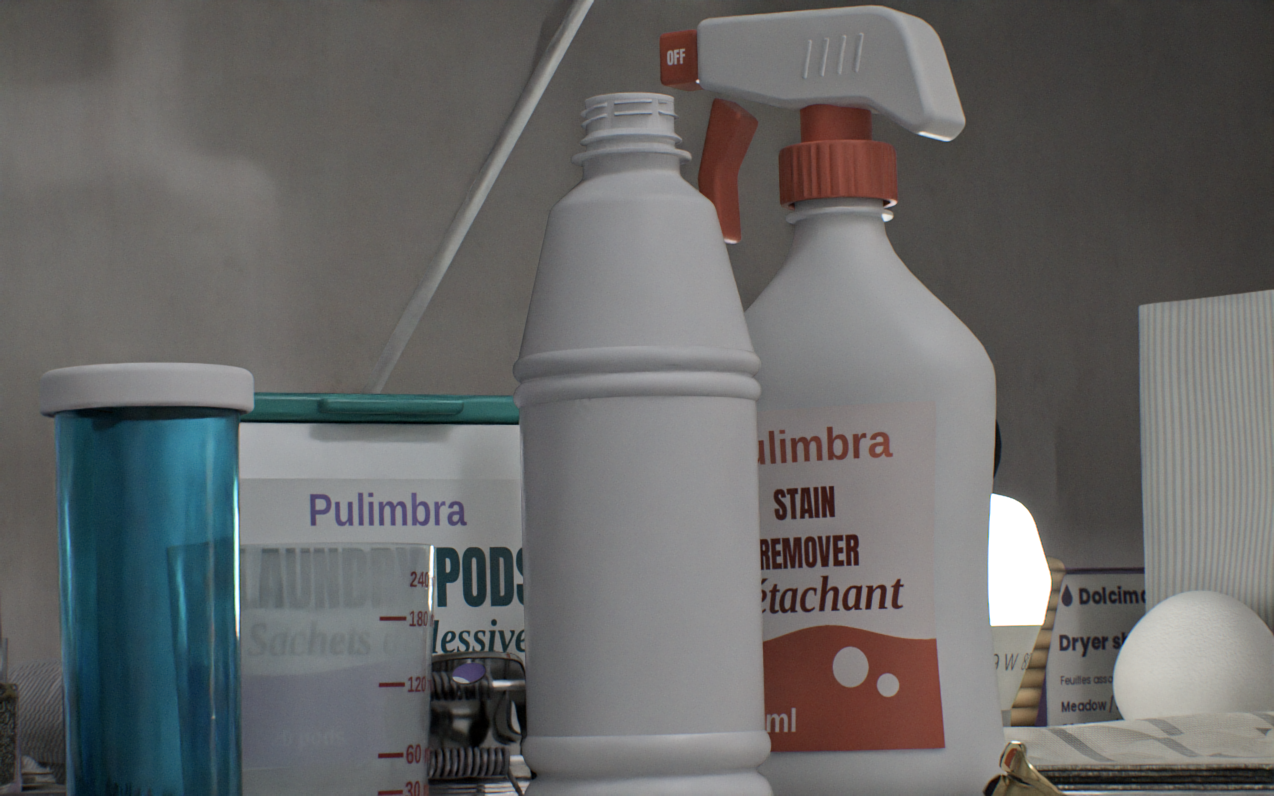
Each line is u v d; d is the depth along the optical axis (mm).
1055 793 963
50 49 1610
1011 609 1257
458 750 1012
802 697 1006
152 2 1644
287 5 1688
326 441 1126
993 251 1945
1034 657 1395
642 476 894
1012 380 1945
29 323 1592
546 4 1779
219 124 1660
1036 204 1968
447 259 1464
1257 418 1427
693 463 898
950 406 999
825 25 1032
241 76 1670
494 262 1747
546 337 909
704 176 1059
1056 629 1520
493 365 1741
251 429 1115
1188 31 2054
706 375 901
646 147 918
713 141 1057
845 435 1003
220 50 1664
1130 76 2022
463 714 1020
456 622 1138
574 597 897
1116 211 2005
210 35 1661
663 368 898
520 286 1755
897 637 994
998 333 1942
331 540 1123
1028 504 1944
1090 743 1192
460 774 1010
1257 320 1426
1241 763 1054
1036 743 1177
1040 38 1981
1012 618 1258
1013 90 1965
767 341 1022
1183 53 2050
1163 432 1468
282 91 1683
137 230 1629
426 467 1139
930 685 991
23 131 1598
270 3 1683
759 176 1851
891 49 1019
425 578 908
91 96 1621
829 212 1024
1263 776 1050
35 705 1335
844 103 1029
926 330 1005
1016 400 1945
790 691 1008
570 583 898
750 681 906
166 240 1638
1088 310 1984
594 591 894
